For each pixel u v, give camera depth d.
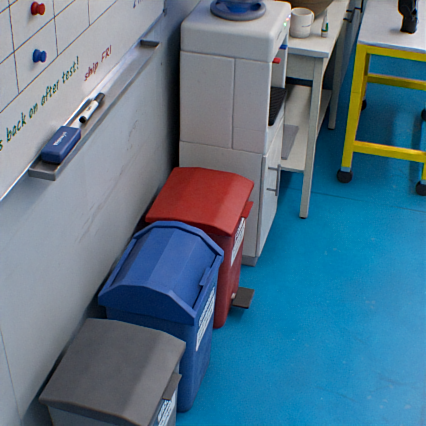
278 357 2.631
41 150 1.746
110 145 2.255
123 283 2.138
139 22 2.256
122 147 2.359
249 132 2.669
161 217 2.476
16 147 1.654
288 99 3.643
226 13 2.518
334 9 3.136
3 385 1.821
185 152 2.786
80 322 2.269
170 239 2.290
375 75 3.896
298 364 2.606
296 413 2.437
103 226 2.320
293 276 2.968
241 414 2.430
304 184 3.163
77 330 2.256
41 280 1.943
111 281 2.244
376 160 3.642
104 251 2.368
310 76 2.888
